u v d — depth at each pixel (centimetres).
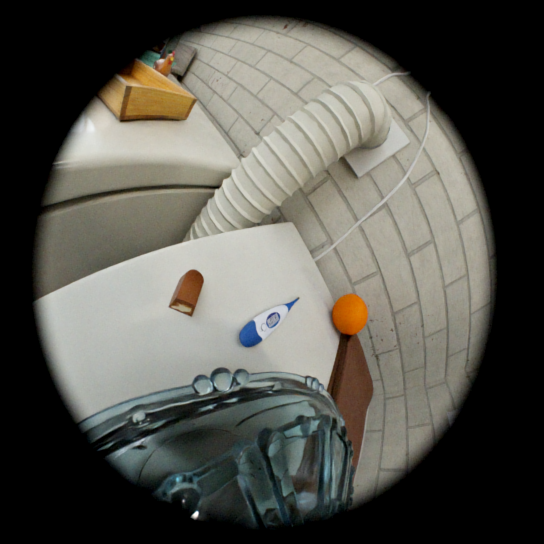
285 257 23.4
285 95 23.0
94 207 10.0
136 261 8.3
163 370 7.1
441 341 17.9
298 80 19.5
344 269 31.0
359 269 28.9
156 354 7.2
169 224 26.5
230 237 16.4
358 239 27.3
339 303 25.3
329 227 30.2
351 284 30.9
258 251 19.0
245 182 19.2
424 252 18.8
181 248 11.5
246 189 19.7
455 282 14.5
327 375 19.4
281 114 25.9
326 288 31.5
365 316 22.2
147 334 7.3
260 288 16.7
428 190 14.8
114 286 6.5
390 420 21.6
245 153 35.2
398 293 24.4
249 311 14.3
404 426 16.8
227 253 15.2
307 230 33.3
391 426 19.8
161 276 9.5
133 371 5.6
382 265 25.5
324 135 13.4
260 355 13.0
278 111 25.9
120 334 5.9
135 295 7.5
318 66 15.3
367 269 27.8
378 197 22.1
